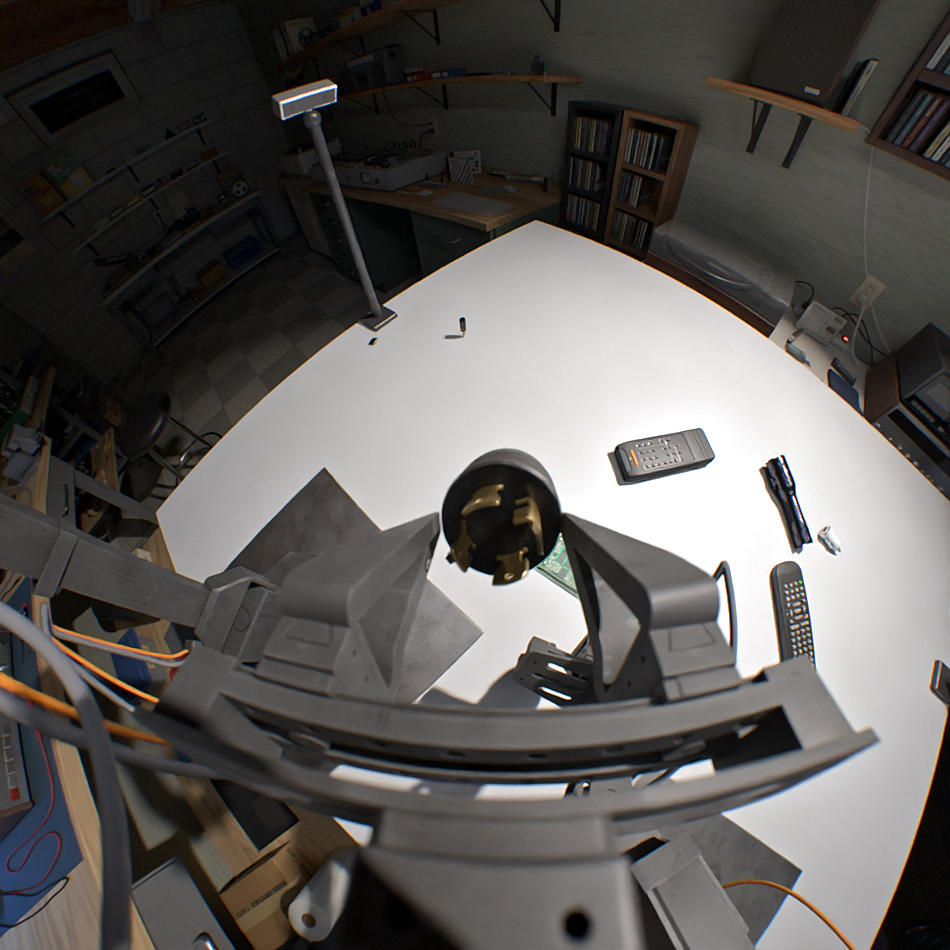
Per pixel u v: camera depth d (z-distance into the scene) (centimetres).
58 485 62.9
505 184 112.9
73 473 72.4
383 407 56.7
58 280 134.7
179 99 120.3
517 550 14.4
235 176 173.1
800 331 69.3
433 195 111.0
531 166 115.7
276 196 241.3
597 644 9.6
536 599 41.9
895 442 50.1
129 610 84.7
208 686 5.2
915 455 46.4
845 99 27.1
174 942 17.5
